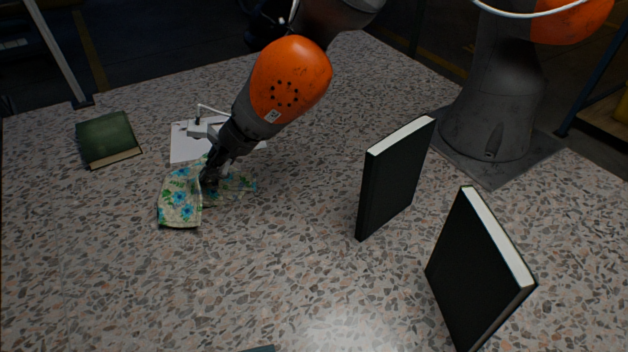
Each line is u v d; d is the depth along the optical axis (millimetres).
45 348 569
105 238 724
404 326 602
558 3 605
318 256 699
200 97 1110
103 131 931
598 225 762
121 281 656
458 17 3563
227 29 3282
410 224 759
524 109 814
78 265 678
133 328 594
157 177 853
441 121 985
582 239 735
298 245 717
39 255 693
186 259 691
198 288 648
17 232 732
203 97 1110
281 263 687
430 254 705
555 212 787
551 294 646
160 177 853
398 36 3209
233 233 737
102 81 2585
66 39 3099
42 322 599
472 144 881
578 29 641
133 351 568
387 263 690
